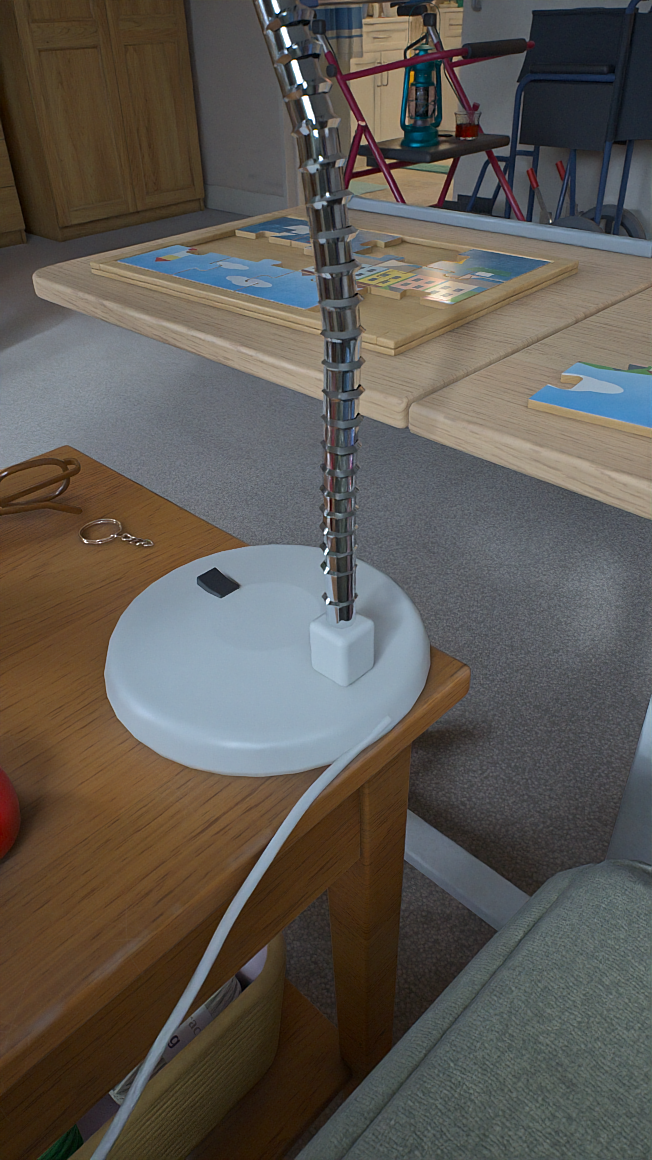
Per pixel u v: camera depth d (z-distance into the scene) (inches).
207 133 168.72
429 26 98.50
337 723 14.93
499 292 21.78
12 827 13.30
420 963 37.00
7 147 154.48
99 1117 26.03
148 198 164.32
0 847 13.10
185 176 168.69
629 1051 10.05
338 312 11.45
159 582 18.66
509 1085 9.78
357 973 23.04
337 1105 32.38
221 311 22.44
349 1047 26.41
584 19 98.64
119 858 13.59
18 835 14.04
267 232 28.70
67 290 24.92
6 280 134.78
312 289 22.65
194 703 15.30
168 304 23.14
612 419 15.54
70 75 144.50
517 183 123.39
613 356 18.71
